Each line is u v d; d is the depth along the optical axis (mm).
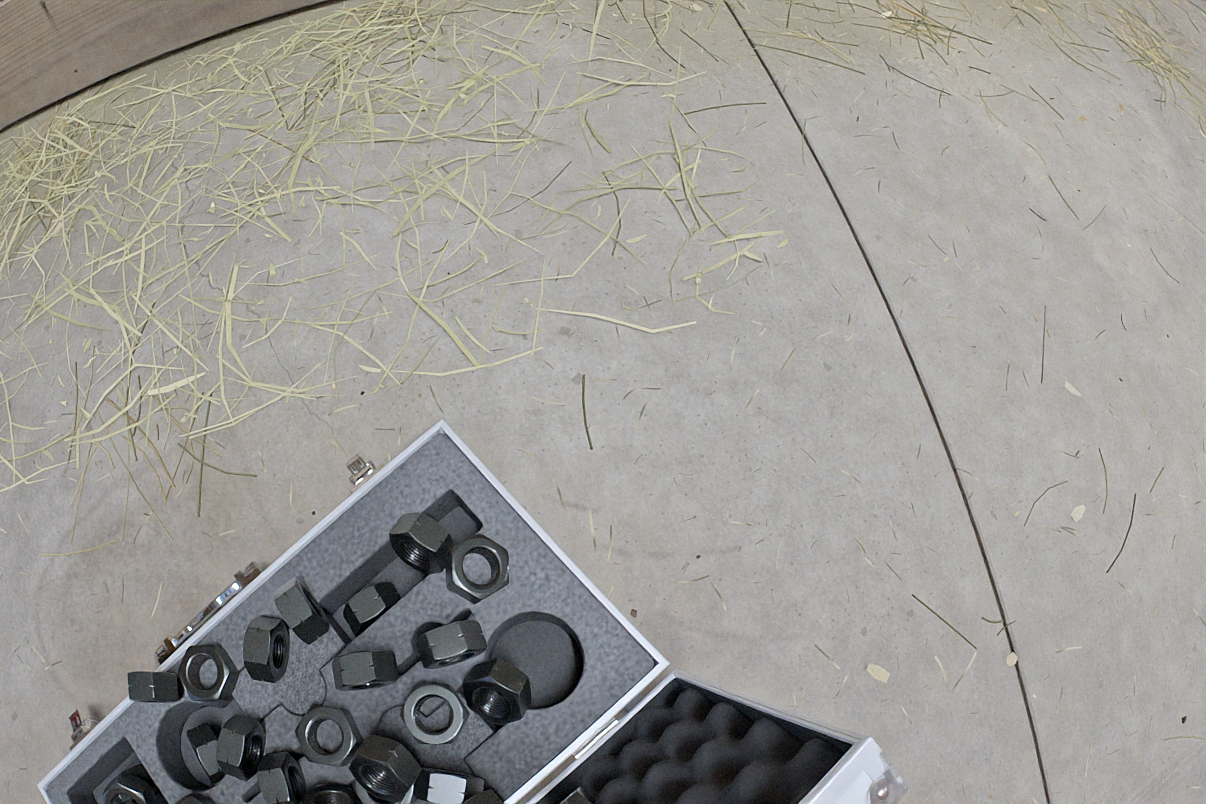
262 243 650
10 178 689
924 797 493
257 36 765
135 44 708
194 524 554
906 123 730
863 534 567
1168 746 498
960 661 532
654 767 372
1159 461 597
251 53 753
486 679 442
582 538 562
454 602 485
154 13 681
